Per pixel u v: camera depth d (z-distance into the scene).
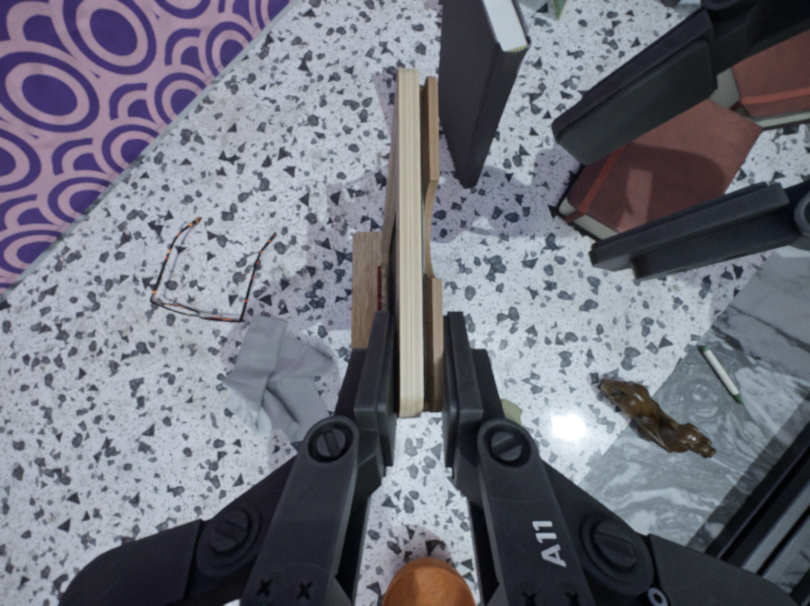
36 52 0.341
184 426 0.442
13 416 0.454
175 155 0.486
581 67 0.470
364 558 0.412
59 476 0.442
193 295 0.461
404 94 0.087
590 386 0.422
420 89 0.098
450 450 0.075
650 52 0.079
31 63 0.343
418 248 0.082
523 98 0.469
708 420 0.411
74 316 0.466
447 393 0.072
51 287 0.473
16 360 0.463
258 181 0.475
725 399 0.413
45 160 0.408
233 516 0.053
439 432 0.425
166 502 0.432
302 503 0.051
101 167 0.462
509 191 0.455
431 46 0.485
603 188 0.405
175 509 0.430
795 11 0.076
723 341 0.421
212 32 0.453
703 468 0.405
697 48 0.074
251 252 0.464
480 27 0.256
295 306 0.452
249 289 0.418
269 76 0.493
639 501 0.405
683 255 0.081
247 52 0.500
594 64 0.470
